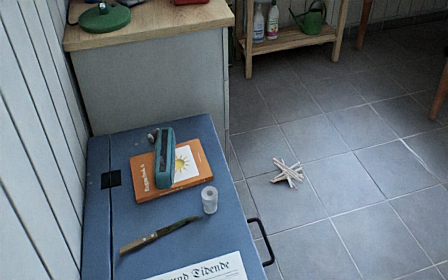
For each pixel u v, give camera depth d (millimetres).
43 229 640
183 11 1158
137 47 1105
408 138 1849
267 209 1537
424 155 1758
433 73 2294
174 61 1168
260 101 2104
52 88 850
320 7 2467
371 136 1865
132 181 1022
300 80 2260
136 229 904
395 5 2646
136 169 1035
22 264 530
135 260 842
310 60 2435
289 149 1805
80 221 913
